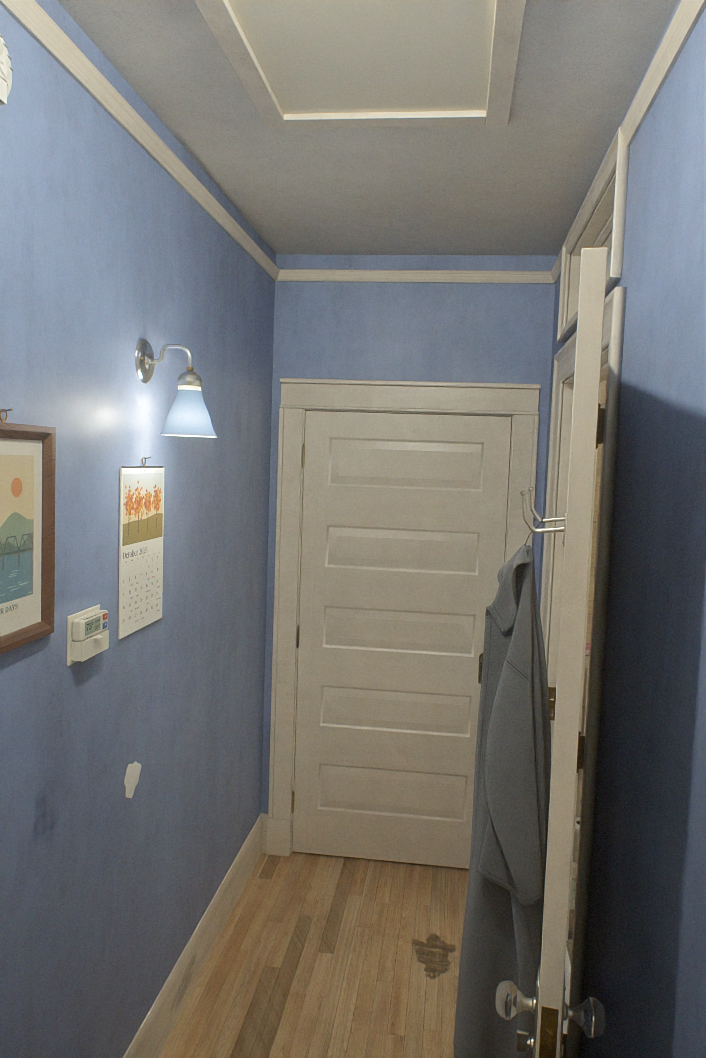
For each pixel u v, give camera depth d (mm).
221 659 2821
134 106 1886
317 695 3472
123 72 1796
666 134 1491
